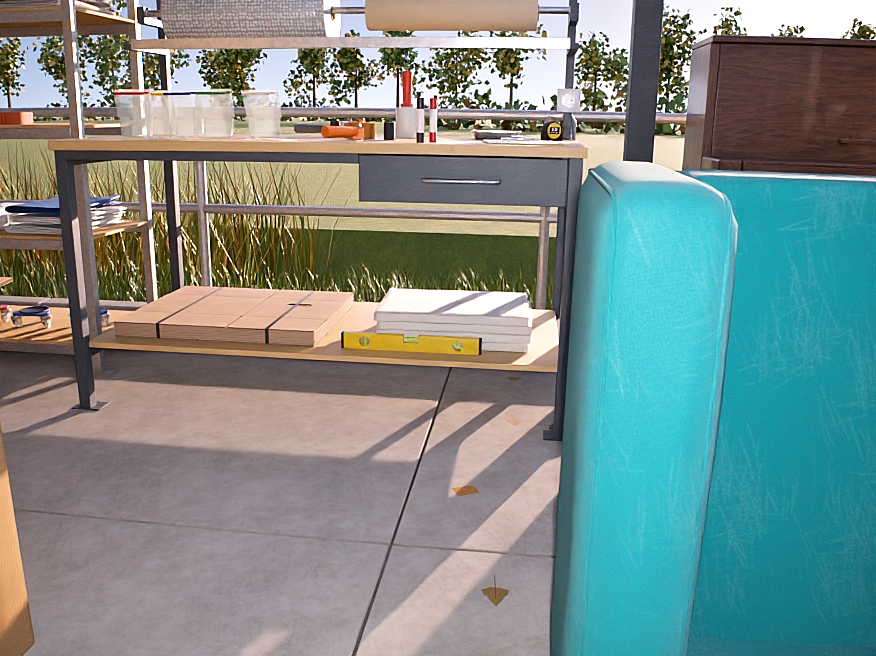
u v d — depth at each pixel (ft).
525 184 7.259
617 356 2.602
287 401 8.844
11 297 11.707
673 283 2.497
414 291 9.299
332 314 8.979
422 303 8.702
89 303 9.411
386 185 7.424
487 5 8.601
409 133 8.825
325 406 8.713
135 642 4.742
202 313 8.932
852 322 3.383
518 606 5.189
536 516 6.378
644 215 2.480
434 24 8.773
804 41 7.805
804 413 3.510
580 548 2.878
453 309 8.454
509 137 8.749
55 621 4.910
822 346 3.425
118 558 5.651
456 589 5.372
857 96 7.934
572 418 3.267
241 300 9.566
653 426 2.625
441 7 8.662
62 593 5.207
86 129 10.493
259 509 6.419
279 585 5.380
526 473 7.149
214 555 5.729
